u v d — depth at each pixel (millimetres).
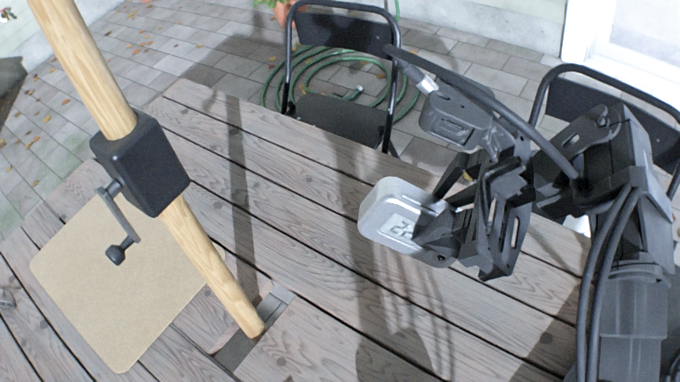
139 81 2801
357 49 1433
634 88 888
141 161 452
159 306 826
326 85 2385
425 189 892
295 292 811
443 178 441
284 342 743
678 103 1861
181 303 822
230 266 860
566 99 1045
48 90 3045
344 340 727
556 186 309
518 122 244
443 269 775
